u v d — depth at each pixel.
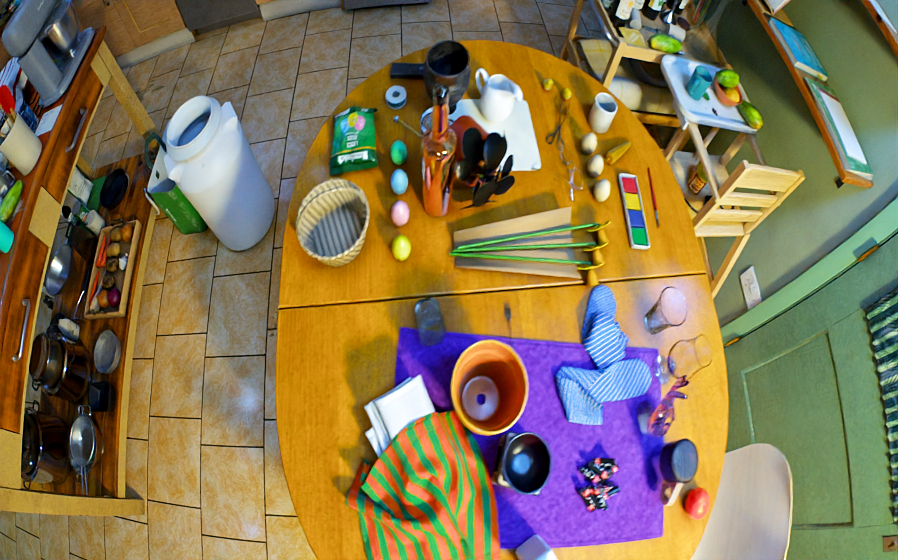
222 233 1.495
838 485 0.771
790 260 1.055
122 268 1.388
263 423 1.449
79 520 1.192
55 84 0.836
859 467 0.683
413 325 0.836
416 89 1.053
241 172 1.350
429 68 0.875
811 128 0.876
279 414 0.761
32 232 0.778
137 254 1.442
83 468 1.063
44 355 1.009
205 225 1.687
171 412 1.425
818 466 0.881
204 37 2.209
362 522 0.701
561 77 1.101
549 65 1.116
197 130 1.361
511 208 0.937
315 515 0.701
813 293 0.951
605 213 0.948
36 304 0.798
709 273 1.471
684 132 1.119
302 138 1.898
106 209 1.516
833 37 0.687
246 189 1.419
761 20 0.831
